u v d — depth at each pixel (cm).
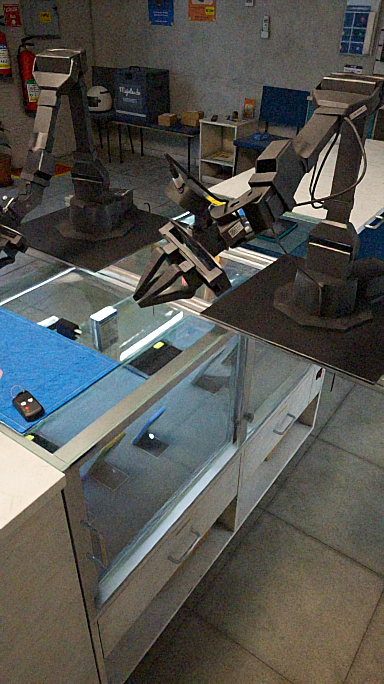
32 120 518.1
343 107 79.9
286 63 440.5
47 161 113.1
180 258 74.0
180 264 69.4
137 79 485.0
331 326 103.1
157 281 69.7
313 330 103.5
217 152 504.1
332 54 416.2
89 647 107.0
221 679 140.2
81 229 139.6
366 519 183.2
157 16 489.8
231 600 158.3
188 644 147.6
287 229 152.5
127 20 510.7
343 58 412.9
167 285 68.7
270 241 147.4
